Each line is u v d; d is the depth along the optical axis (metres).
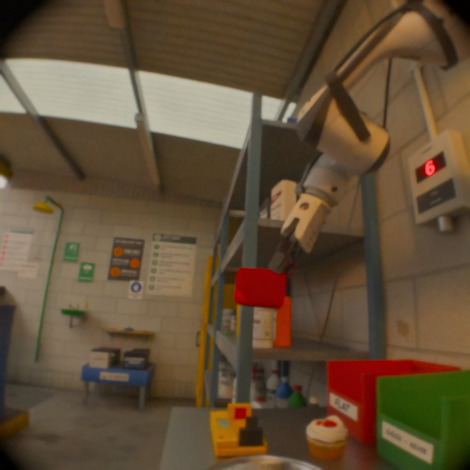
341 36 1.267
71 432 2.021
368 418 0.443
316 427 0.412
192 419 0.533
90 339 3.328
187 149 2.933
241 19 1.517
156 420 2.539
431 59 0.367
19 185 3.670
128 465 1.670
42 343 3.207
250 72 1.899
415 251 0.734
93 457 1.697
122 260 3.623
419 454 0.309
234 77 1.958
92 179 3.878
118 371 2.819
